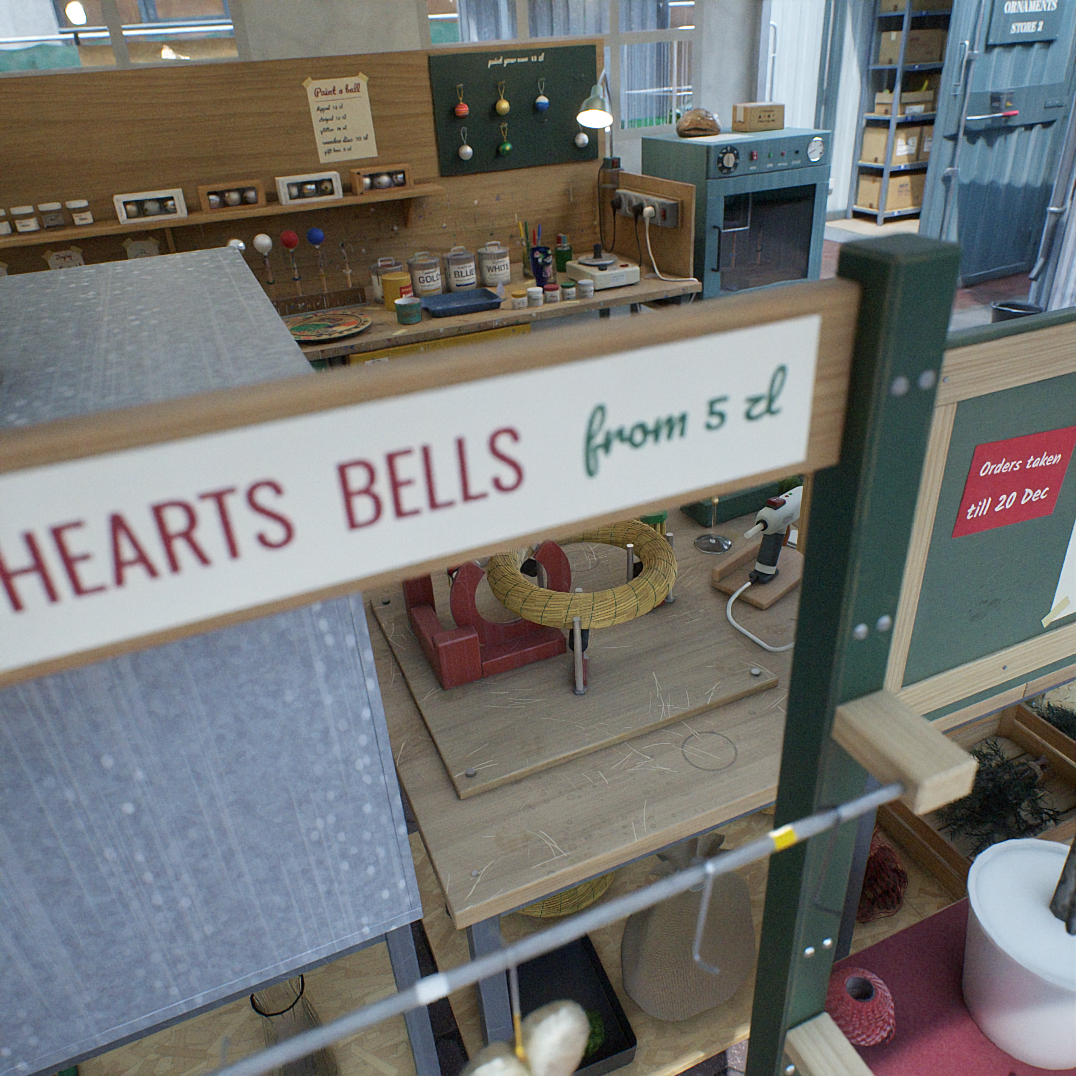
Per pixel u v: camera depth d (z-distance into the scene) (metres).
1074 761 1.809
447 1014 1.674
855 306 0.384
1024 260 6.154
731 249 3.629
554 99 3.245
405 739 1.209
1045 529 1.085
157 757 0.749
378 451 0.321
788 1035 0.637
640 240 3.319
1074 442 1.028
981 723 1.922
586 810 1.078
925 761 0.440
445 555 0.356
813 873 0.554
